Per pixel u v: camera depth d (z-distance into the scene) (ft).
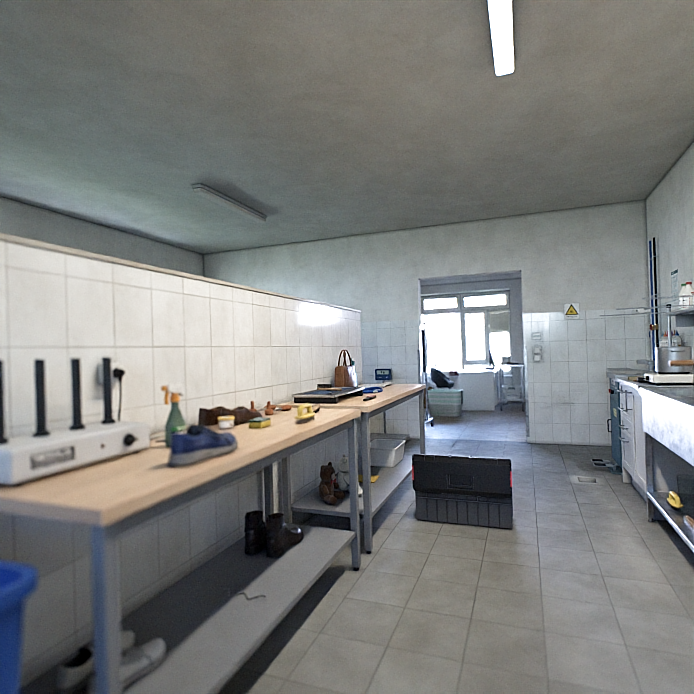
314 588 7.791
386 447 14.022
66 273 5.368
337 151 12.405
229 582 6.610
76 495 3.659
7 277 4.752
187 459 4.505
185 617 5.759
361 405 9.083
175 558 6.877
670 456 10.236
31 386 4.949
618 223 17.709
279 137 11.498
